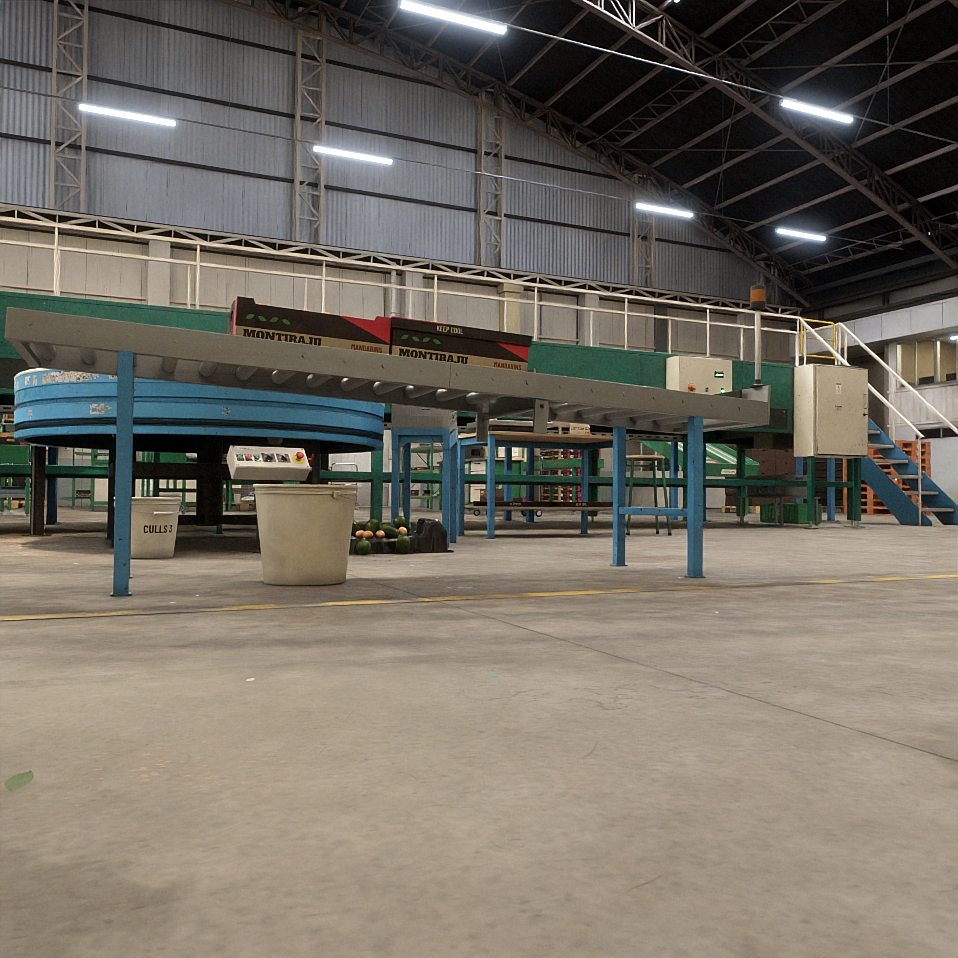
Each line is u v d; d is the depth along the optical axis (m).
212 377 3.044
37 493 5.738
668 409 3.106
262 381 3.107
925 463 16.817
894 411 10.103
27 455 9.737
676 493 11.386
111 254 8.690
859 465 8.817
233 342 2.553
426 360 2.772
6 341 5.822
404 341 2.885
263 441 6.204
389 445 21.675
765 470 17.238
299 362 2.623
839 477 19.237
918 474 9.808
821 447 8.500
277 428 4.378
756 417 3.248
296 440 6.153
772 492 9.617
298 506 2.704
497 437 6.240
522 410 3.061
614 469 3.658
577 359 7.681
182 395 4.187
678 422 3.579
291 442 6.165
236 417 4.259
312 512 2.714
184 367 3.010
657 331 25.338
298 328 2.761
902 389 24.348
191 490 6.241
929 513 16.824
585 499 6.837
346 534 2.816
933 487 10.441
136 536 3.801
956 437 22.909
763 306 3.321
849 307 25.830
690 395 3.142
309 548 2.721
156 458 6.142
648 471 23.774
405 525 4.397
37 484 5.738
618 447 3.637
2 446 9.623
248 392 4.287
